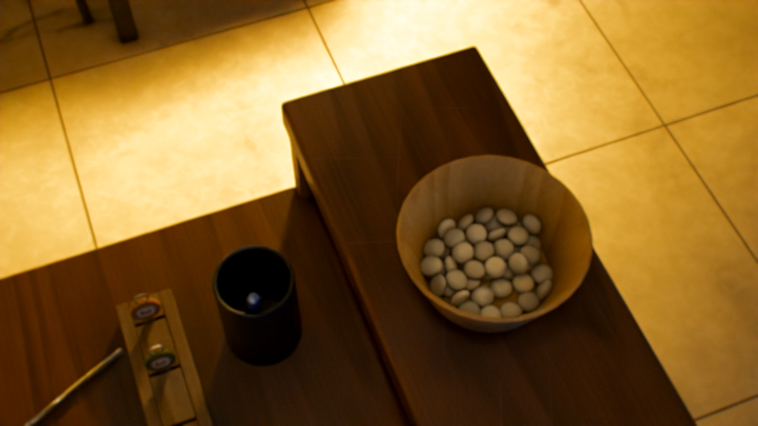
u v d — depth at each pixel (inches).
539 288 29.64
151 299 33.58
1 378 34.42
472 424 28.14
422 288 27.75
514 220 30.70
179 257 36.99
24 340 35.19
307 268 36.73
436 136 33.56
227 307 31.63
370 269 30.83
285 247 37.21
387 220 31.78
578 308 30.09
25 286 36.34
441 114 34.06
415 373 28.97
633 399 28.53
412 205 29.50
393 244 31.30
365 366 34.64
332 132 33.66
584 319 29.90
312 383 34.30
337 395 34.07
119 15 87.98
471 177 30.48
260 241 37.35
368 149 33.28
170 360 32.98
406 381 28.84
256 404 33.90
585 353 29.30
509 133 33.62
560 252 29.97
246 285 34.68
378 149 33.28
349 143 33.41
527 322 28.96
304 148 33.32
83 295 36.14
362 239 31.40
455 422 28.18
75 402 33.95
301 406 33.86
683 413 28.31
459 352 29.33
